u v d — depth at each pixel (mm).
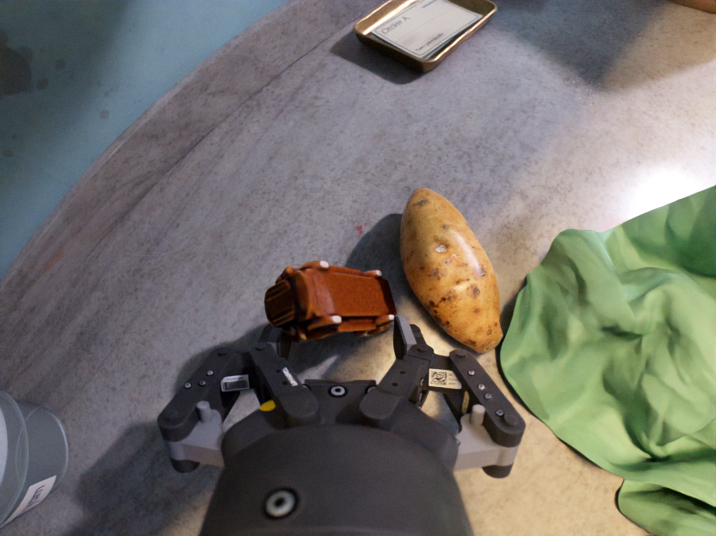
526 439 192
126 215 303
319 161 284
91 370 256
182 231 284
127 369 251
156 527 205
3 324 251
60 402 251
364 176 272
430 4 324
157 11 214
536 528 172
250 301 253
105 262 290
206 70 268
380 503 60
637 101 256
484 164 259
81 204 258
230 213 282
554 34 296
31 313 273
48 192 240
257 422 116
